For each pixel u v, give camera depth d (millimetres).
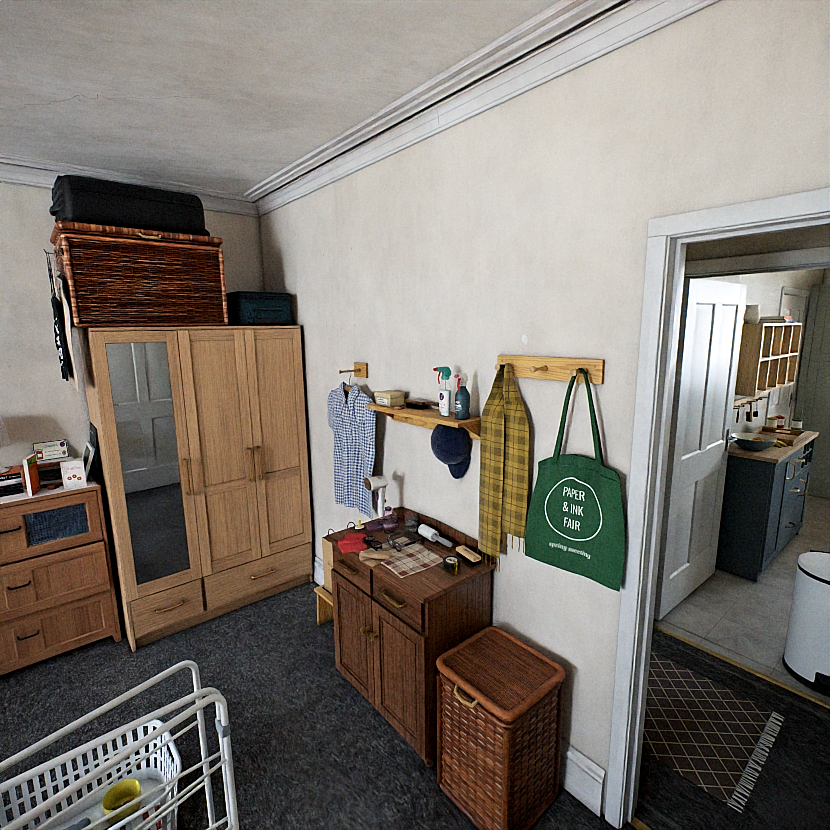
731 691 2315
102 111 1932
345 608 2271
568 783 1829
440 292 2058
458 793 1781
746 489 3264
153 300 2498
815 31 1046
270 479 3042
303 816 1755
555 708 1722
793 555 3658
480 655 1798
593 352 1546
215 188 3009
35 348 2672
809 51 1058
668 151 1302
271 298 2938
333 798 1820
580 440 1624
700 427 2900
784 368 3678
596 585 1648
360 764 1960
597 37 1393
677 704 2240
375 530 2319
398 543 2089
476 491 2043
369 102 1887
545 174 1598
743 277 3419
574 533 1637
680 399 2628
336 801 1808
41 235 2625
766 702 2250
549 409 1705
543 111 1574
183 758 1999
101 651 2673
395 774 1914
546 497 1699
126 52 1524
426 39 1477
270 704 2279
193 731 2132
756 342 3161
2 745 2074
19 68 1608
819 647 2309
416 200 2100
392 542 2132
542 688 1622
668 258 1337
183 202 2585
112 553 2835
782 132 1111
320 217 2738
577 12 1327
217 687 2392
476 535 2078
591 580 1661
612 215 1442
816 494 4875
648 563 1535
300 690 2365
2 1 1281
